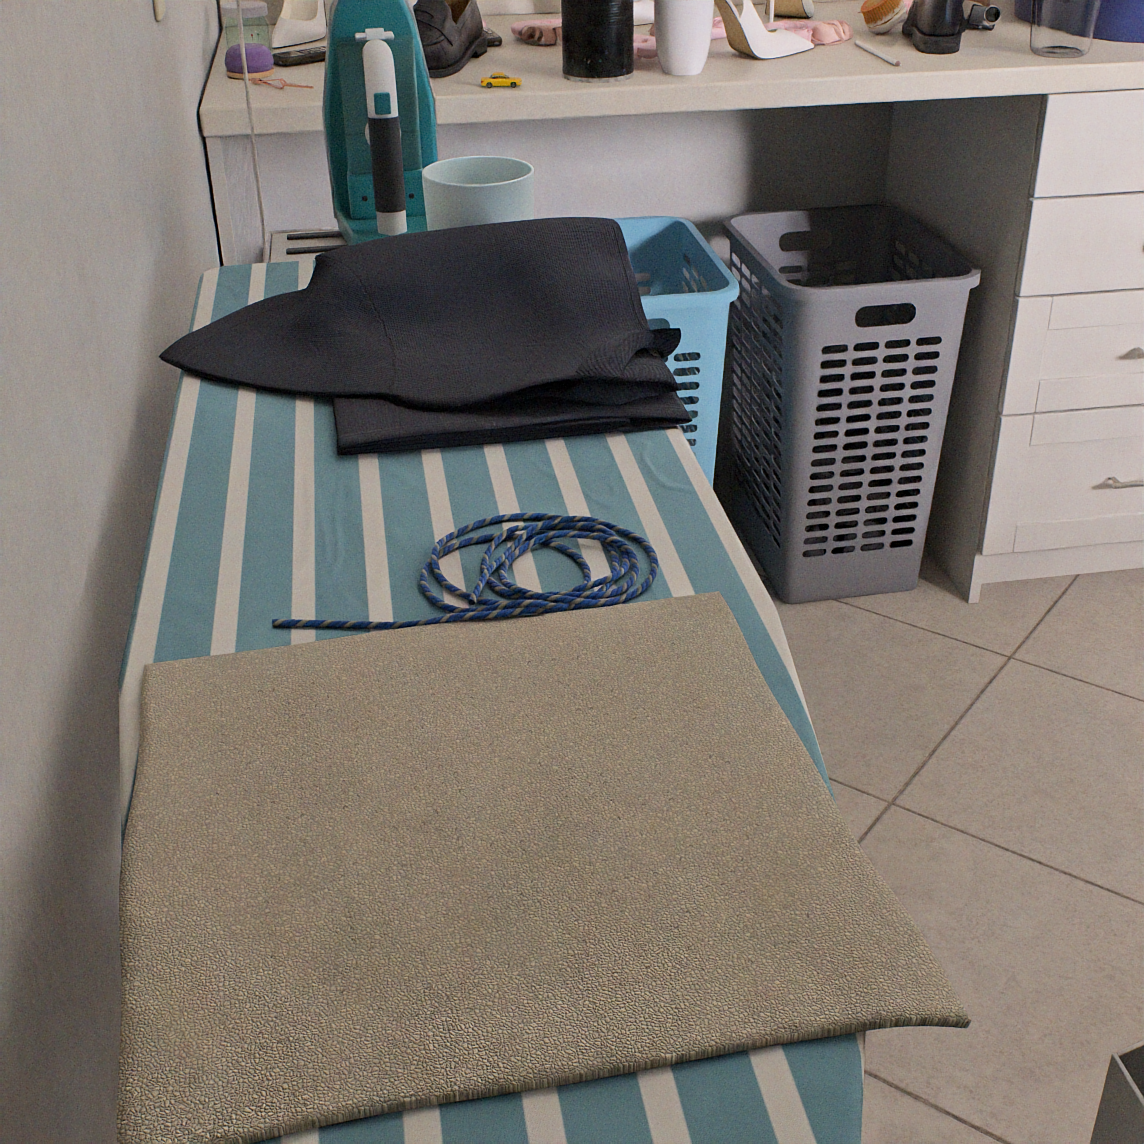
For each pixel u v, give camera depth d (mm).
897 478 2416
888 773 2109
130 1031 571
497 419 1057
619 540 903
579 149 2596
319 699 768
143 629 838
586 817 682
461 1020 574
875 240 2595
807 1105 542
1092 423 2347
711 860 655
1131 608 2491
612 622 828
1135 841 1973
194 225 1743
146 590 876
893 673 2331
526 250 1233
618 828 675
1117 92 2077
